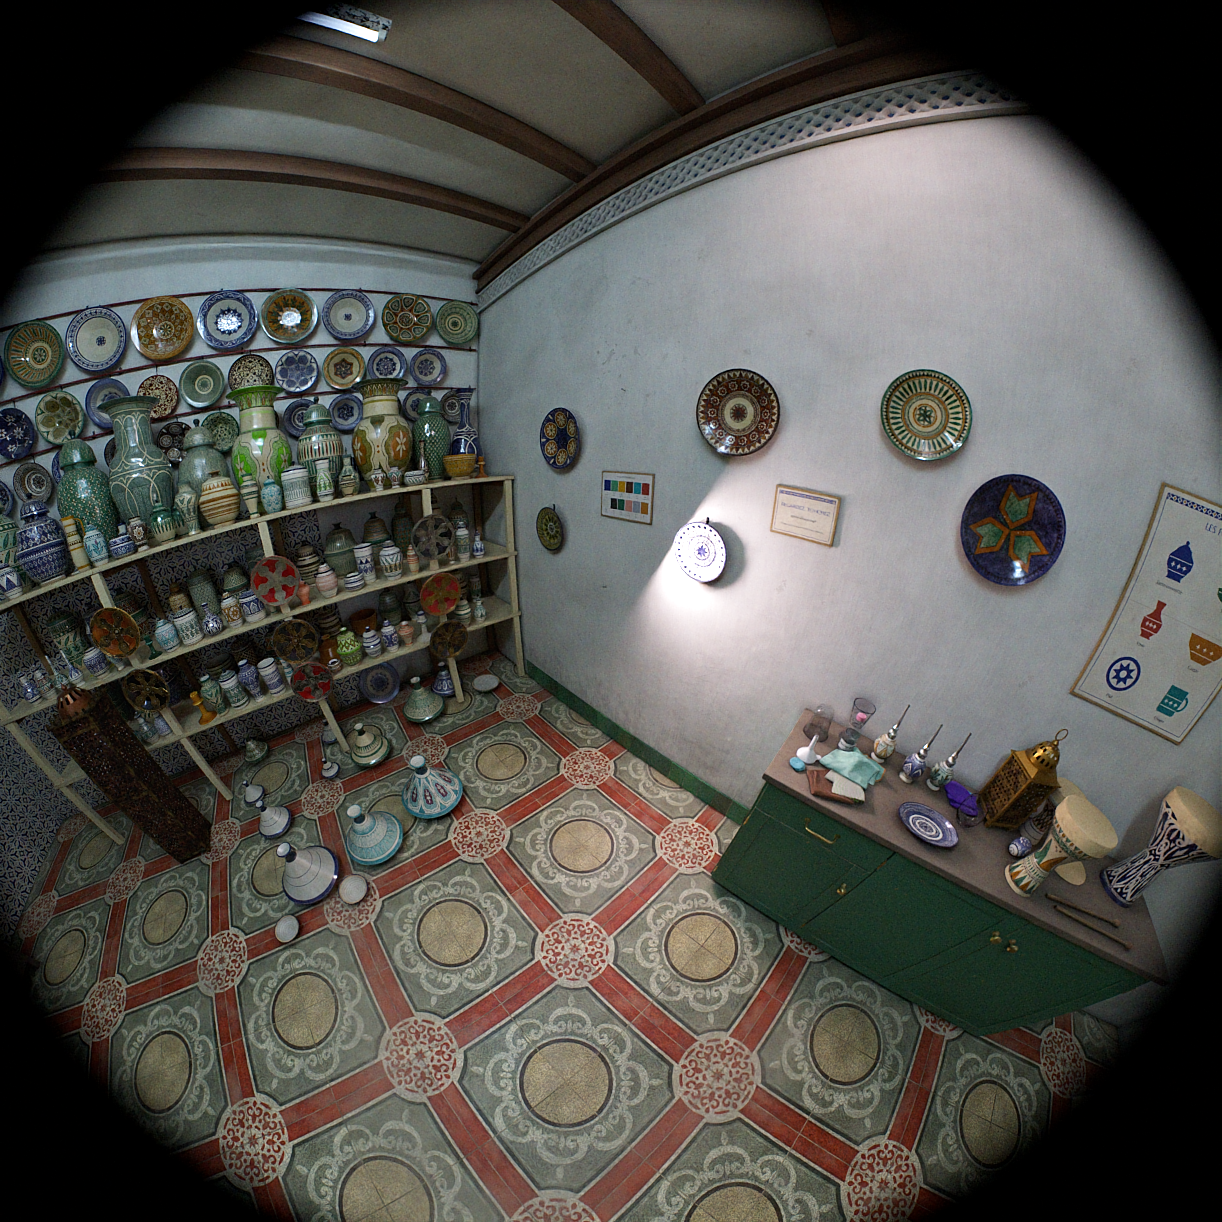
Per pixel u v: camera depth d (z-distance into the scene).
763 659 1.253
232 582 1.331
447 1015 0.713
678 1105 0.467
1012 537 0.500
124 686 0.749
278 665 1.702
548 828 1.570
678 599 1.480
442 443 1.840
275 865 1.059
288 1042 0.434
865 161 0.298
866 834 0.671
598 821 1.621
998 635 0.593
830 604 0.996
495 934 1.048
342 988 0.692
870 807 0.728
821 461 0.868
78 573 0.539
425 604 1.967
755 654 1.274
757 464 1.030
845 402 0.739
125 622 0.732
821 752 0.947
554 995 0.840
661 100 0.417
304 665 1.506
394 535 2.032
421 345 1.691
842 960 0.786
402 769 1.813
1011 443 0.438
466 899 1.175
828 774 0.835
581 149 0.693
